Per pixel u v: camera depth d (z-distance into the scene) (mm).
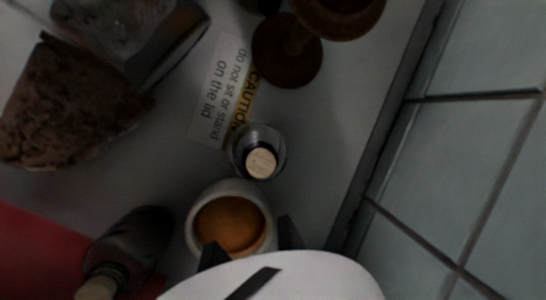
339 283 62
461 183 177
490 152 164
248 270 63
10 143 180
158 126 218
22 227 180
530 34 164
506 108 163
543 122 141
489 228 150
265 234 209
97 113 194
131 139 216
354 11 98
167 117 218
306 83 236
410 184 225
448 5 256
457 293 155
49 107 184
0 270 167
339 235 277
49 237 185
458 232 167
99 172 215
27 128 181
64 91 183
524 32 169
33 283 173
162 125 219
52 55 176
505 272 135
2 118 175
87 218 221
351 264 70
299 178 256
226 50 217
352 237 285
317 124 248
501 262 138
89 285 134
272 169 145
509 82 168
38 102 180
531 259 126
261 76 228
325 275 63
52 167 191
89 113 195
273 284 59
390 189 249
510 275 132
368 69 248
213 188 196
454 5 247
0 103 192
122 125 202
